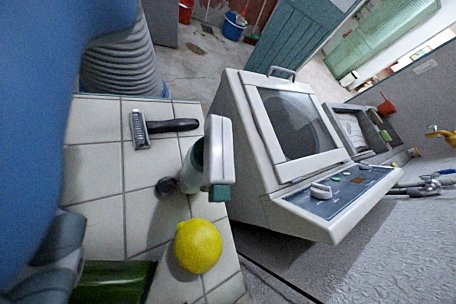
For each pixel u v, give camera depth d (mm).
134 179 263
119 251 217
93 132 263
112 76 722
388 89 1351
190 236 214
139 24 640
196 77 1605
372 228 368
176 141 328
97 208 225
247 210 476
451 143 570
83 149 247
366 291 214
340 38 4124
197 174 177
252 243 494
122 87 787
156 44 1536
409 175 721
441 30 2707
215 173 107
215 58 1908
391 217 391
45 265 80
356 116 1128
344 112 1029
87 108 275
